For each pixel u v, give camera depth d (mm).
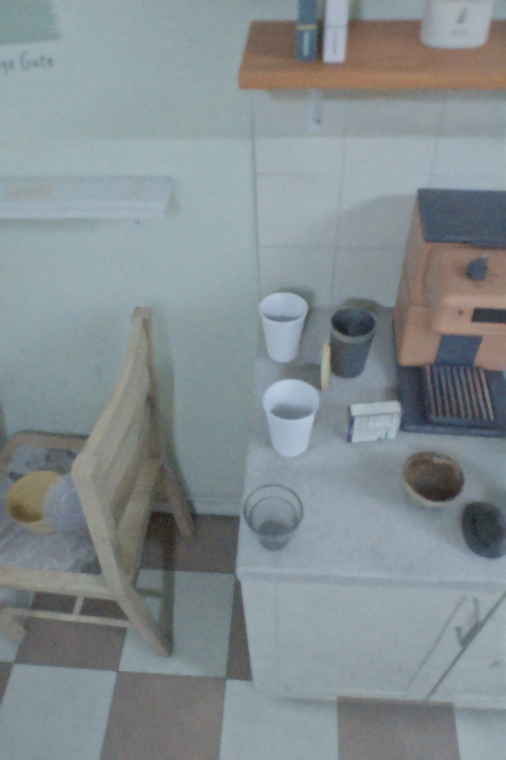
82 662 1619
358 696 1393
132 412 1091
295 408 988
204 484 1809
